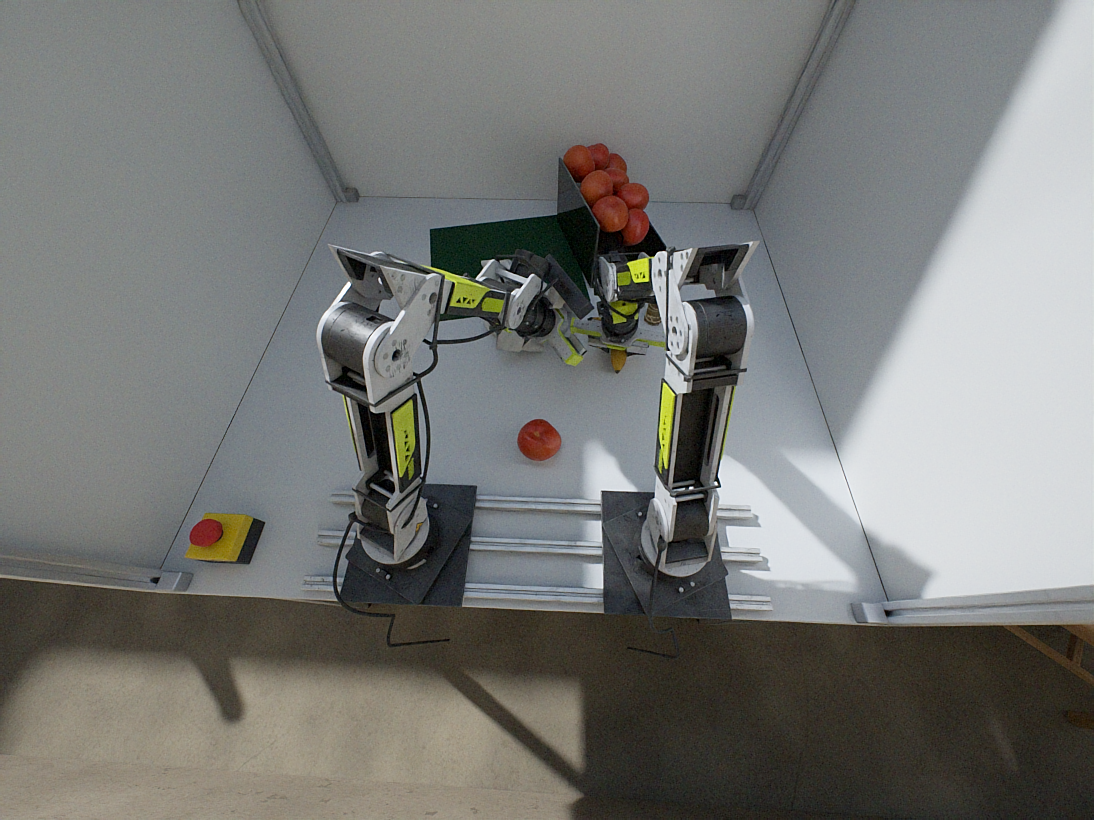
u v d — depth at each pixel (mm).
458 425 775
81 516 539
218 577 643
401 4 781
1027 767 1110
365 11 792
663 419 450
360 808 938
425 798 1012
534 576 640
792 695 1194
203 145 704
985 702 1182
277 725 1169
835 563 646
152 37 611
